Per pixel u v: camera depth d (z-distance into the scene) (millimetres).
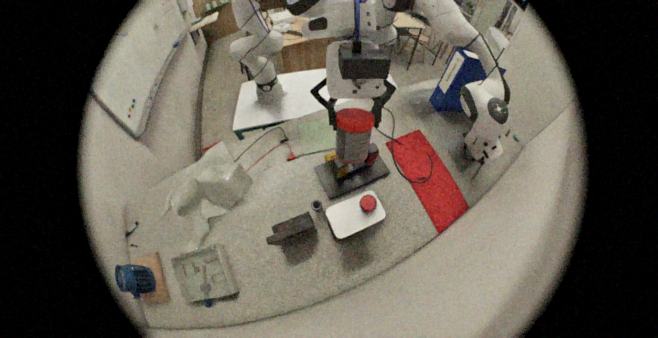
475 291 133
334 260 472
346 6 206
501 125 310
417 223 517
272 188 562
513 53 529
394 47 2598
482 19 2239
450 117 713
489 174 592
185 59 1602
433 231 504
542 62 371
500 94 336
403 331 143
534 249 103
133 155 631
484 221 322
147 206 501
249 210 528
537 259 86
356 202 355
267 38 590
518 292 76
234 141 1711
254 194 551
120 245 356
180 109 1379
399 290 276
